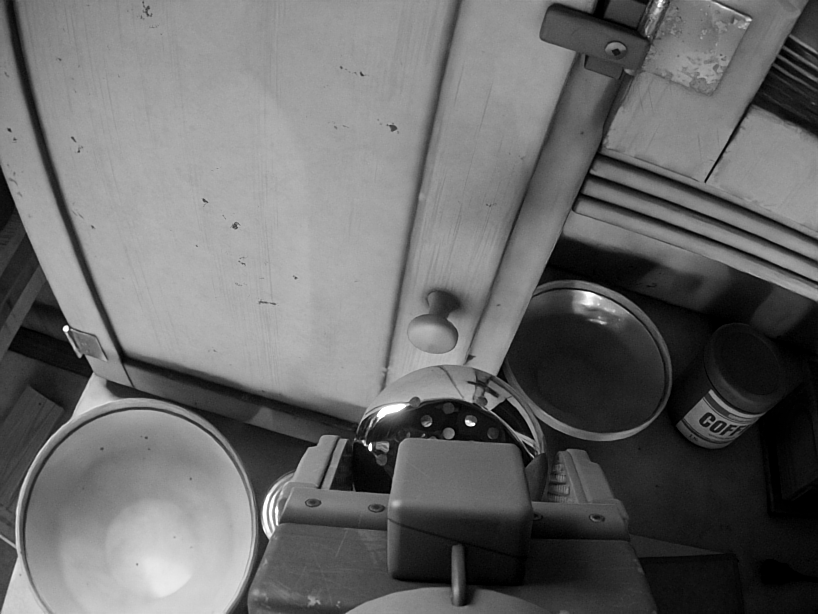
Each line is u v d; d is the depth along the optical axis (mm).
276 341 480
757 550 662
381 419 232
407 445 164
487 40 238
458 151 293
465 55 247
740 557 654
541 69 246
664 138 263
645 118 257
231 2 238
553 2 217
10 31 237
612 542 166
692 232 335
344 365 491
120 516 536
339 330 452
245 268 409
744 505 687
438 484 146
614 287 803
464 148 291
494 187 309
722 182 276
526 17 226
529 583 147
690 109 247
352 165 320
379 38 251
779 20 198
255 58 266
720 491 690
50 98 290
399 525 139
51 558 460
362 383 509
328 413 565
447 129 283
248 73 274
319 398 545
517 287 399
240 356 510
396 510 138
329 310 434
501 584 146
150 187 352
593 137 293
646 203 323
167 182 347
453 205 324
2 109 288
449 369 240
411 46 253
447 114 275
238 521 521
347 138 305
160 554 529
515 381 621
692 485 686
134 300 466
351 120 294
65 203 374
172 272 426
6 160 329
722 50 216
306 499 176
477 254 353
